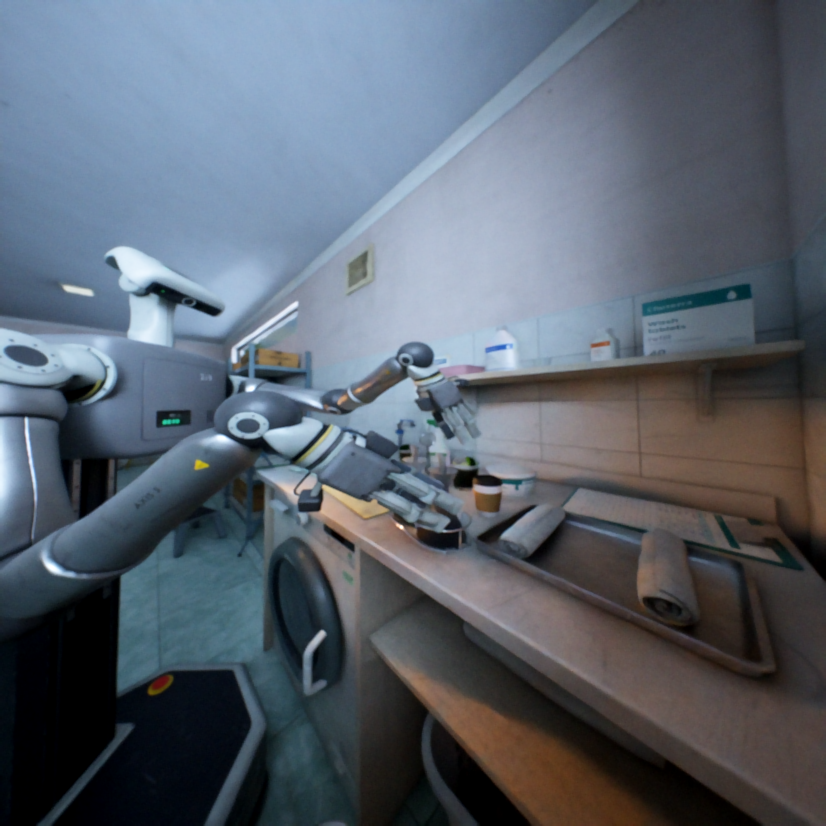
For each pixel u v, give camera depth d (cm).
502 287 99.1
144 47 83.6
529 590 34.7
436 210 123.5
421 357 47.4
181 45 83.1
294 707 80.1
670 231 66.9
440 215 121.7
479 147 107.5
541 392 88.3
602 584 35.3
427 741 56.0
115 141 113.1
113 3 74.4
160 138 112.0
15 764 43.5
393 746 59.0
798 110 48.5
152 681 69.4
